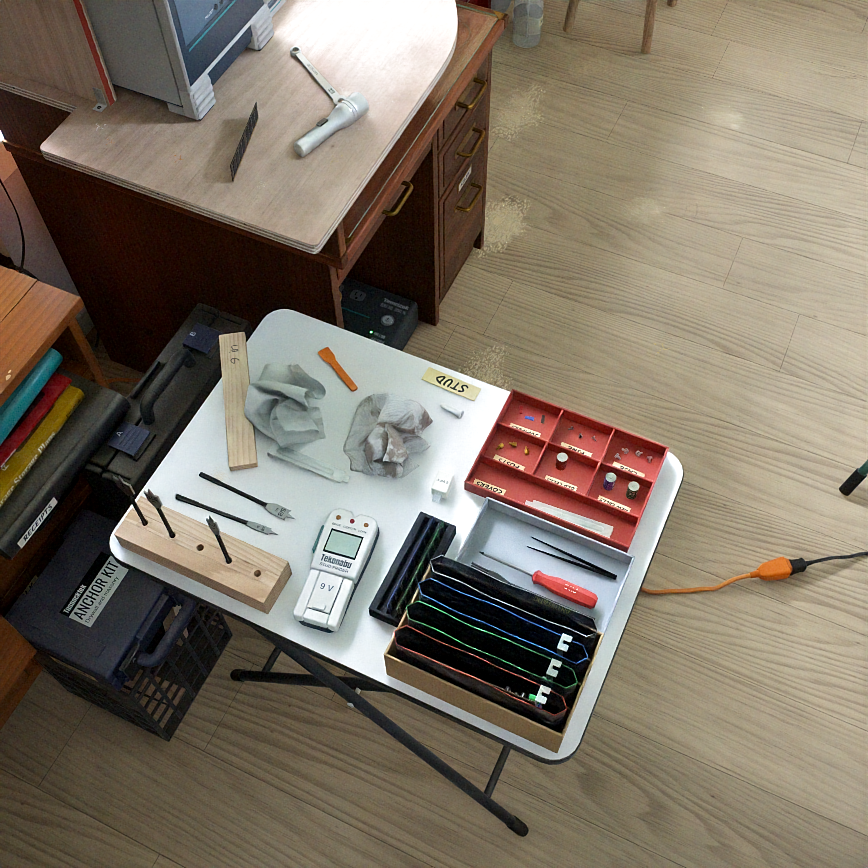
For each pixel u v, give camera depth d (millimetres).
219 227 1666
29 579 1717
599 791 1773
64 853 1731
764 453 2138
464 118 1977
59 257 2160
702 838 1730
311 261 1628
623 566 1285
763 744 1813
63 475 1505
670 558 2011
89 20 1400
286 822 1753
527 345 2299
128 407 1590
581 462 1368
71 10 1375
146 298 1978
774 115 2698
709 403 2207
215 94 1521
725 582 1962
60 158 1457
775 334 2306
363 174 1426
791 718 1837
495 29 1886
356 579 1259
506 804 1764
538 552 1297
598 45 2864
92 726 1847
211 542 1274
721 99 2735
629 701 1858
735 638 1920
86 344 1625
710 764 1796
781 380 2237
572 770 1793
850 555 1995
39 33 1444
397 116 1489
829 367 2254
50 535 1730
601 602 1260
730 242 2458
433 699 1200
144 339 2129
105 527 1679
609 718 1842
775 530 2040
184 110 1477
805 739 1817
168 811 1765
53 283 2172
